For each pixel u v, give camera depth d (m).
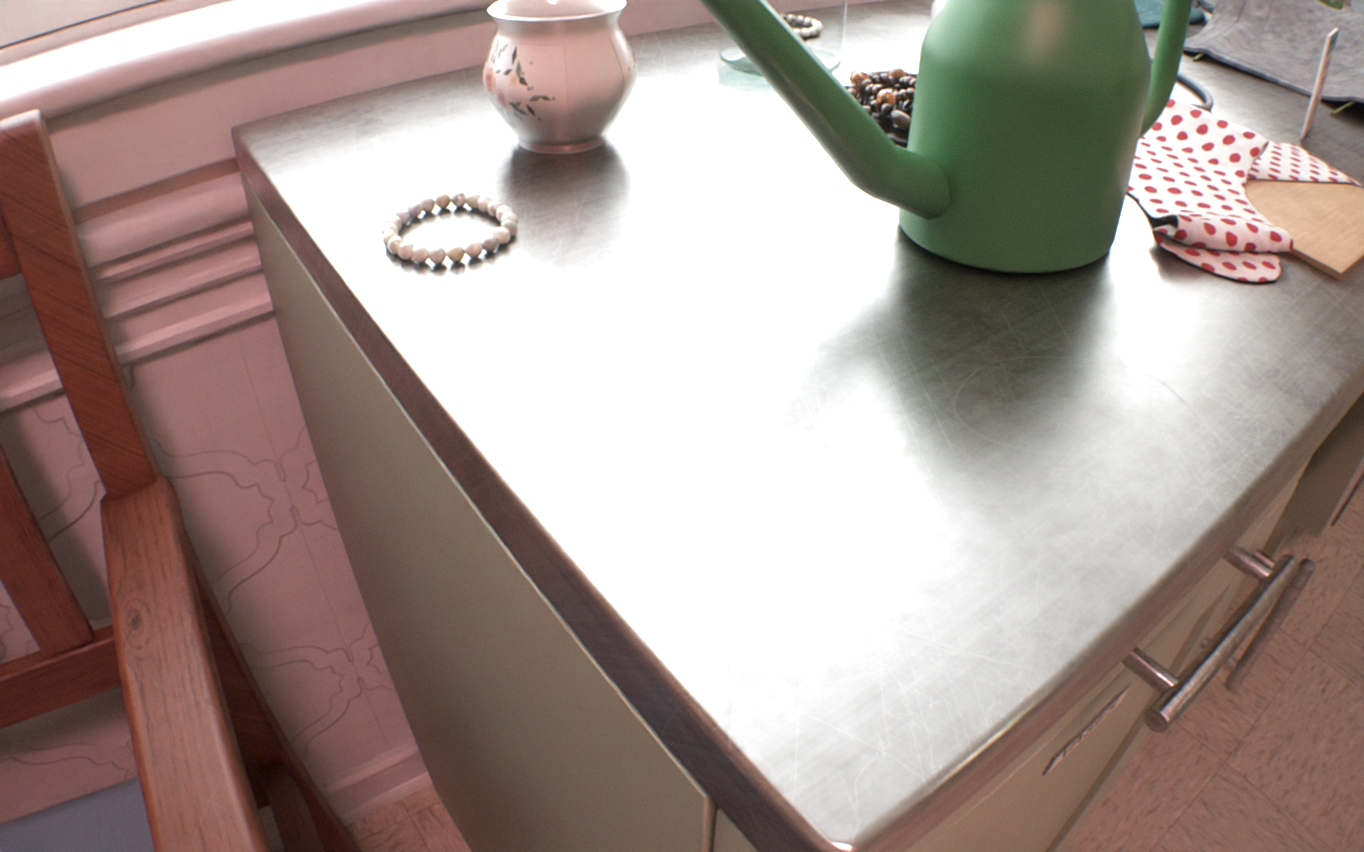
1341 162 0.541
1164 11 0.394
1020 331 0.343
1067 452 0.284
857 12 0.782
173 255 0.581
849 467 0.279
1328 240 0.420
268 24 0.530
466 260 0.387
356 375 0.421
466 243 0.385
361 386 0.420
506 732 0.436
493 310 0.353
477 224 0.416
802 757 0.198
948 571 0.244
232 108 0.558
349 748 0.971
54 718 0.705
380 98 0.578
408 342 0.335
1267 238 0.398
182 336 0.619
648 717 0.238
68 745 0.728
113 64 0.481
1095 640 0.222
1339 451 1.188
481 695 0.454
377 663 0.929
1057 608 0.231
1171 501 0.264
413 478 0.388
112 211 0.554
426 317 0.350
